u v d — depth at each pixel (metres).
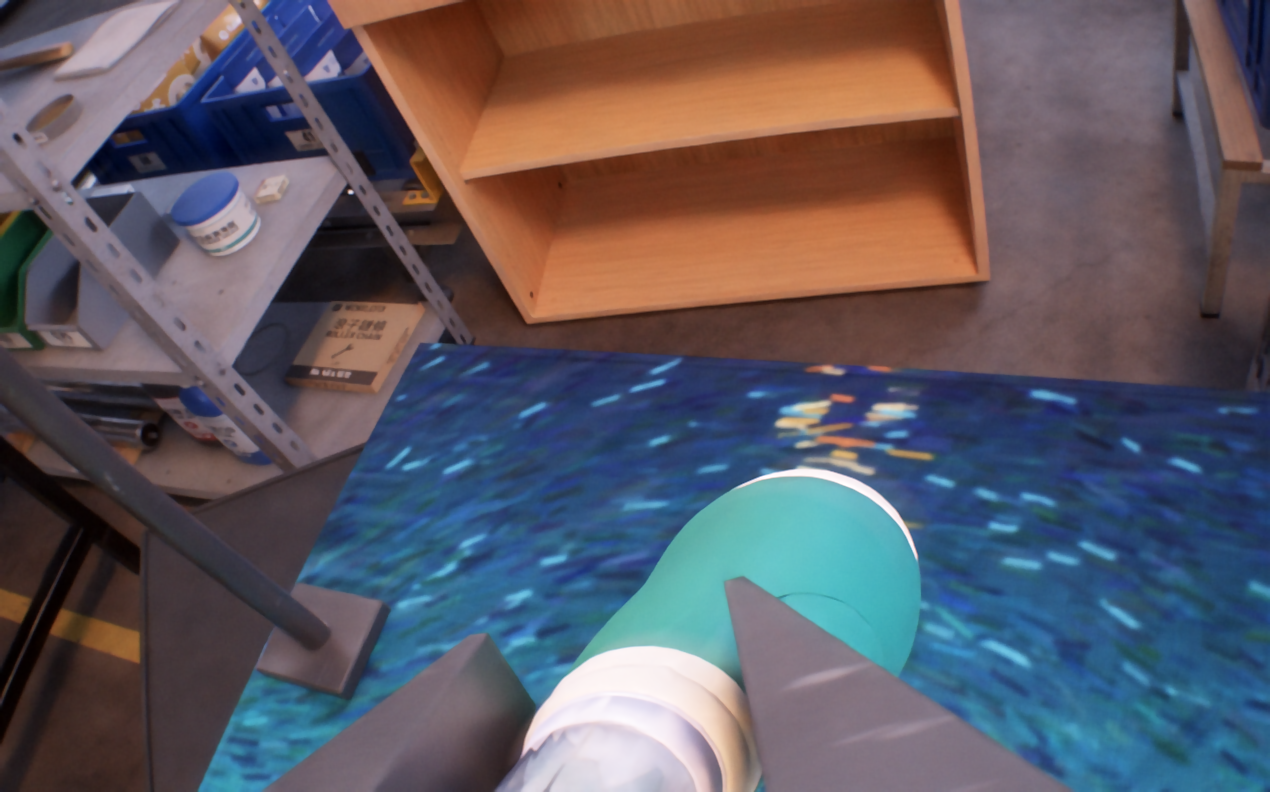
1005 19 2.150
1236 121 1.280
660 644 0.079
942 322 1.666
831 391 0.557
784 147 1.972
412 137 1.774
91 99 1.165
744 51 1.645
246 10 1.328
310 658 0.528
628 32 1.785
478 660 0.076
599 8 1.747
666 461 0.560
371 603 0.541
